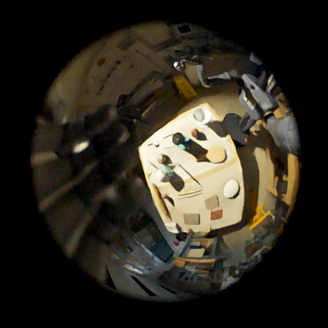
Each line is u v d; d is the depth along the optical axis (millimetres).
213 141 376
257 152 428
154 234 1545
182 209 497
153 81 701
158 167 610
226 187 305
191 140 459
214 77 169
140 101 1593
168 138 557
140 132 2030
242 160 689
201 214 405
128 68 394
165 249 1276
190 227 442
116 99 1112
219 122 335
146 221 1823
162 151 591
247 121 294
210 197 381
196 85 900
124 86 864
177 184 525
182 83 792
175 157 529
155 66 567
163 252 1123
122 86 832
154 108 1432
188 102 1186
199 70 144
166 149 570
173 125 529
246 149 619
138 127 2101
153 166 630
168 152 560
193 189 456
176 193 528
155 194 585
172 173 526
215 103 859
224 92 632
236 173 284
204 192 411
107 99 923
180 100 1283
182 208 497
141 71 623
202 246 685
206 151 406
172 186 548
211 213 355
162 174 474
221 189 343
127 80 731
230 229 563
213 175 381
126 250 656
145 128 1904
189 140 447
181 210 501
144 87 786
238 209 227
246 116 270
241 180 255
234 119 553
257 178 413
